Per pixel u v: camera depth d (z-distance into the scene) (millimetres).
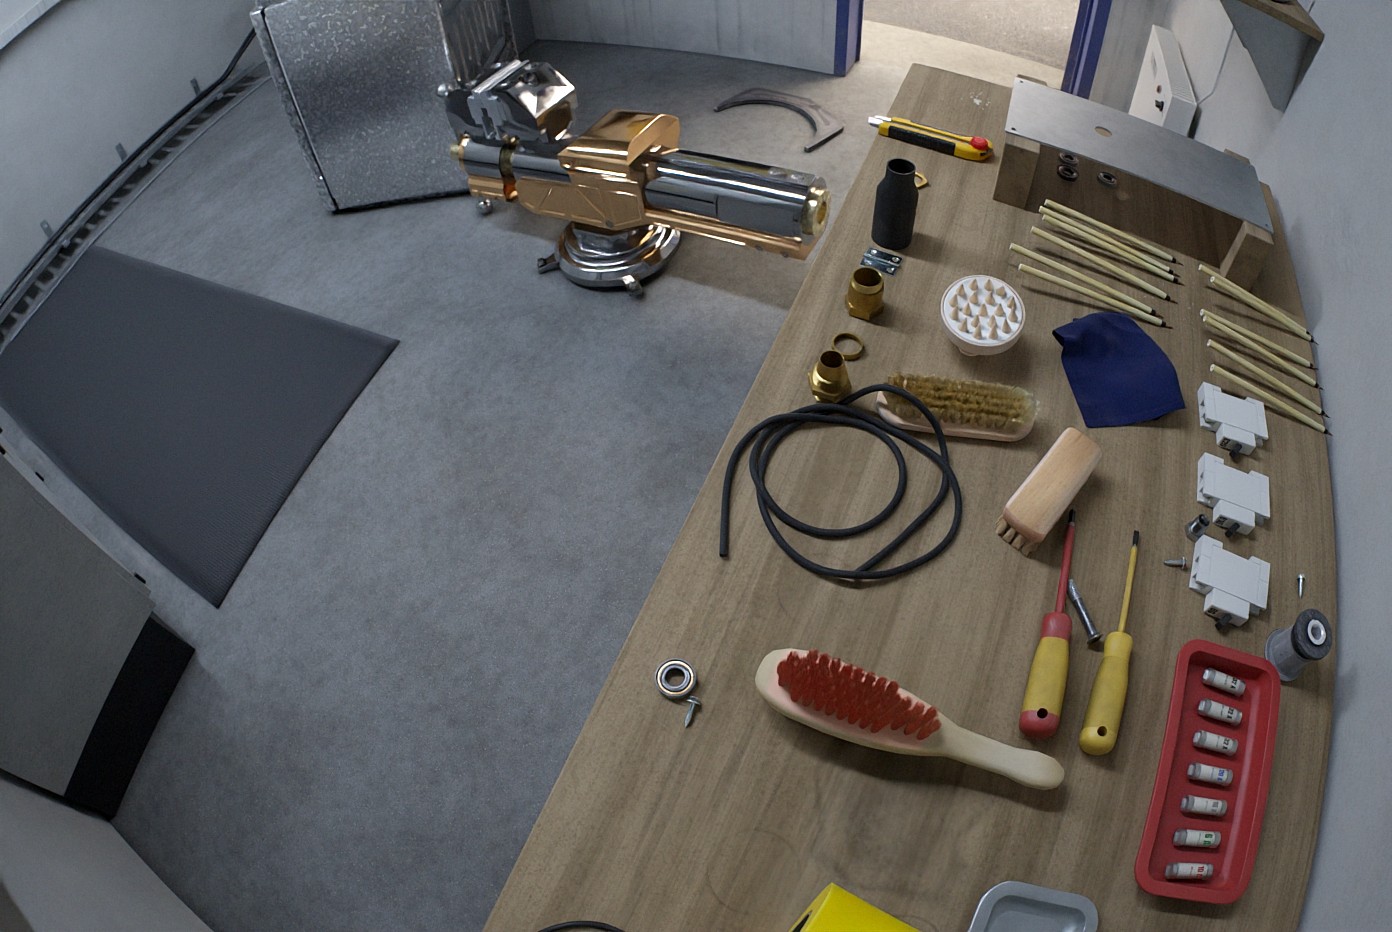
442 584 1574
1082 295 781
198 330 2094
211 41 3027
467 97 1788
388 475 1740
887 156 931
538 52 2986
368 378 1914
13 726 905
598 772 523
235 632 1502
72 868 822
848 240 834
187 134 3043
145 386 1970
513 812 1296
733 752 530
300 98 1935
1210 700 502
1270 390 699
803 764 522
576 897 468
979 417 657
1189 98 1450
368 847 1239
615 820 502
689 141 2467
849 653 570
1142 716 518
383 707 1413
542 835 495
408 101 2015
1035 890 435
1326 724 484
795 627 584
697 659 572
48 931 561
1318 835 444
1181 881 429
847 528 625
